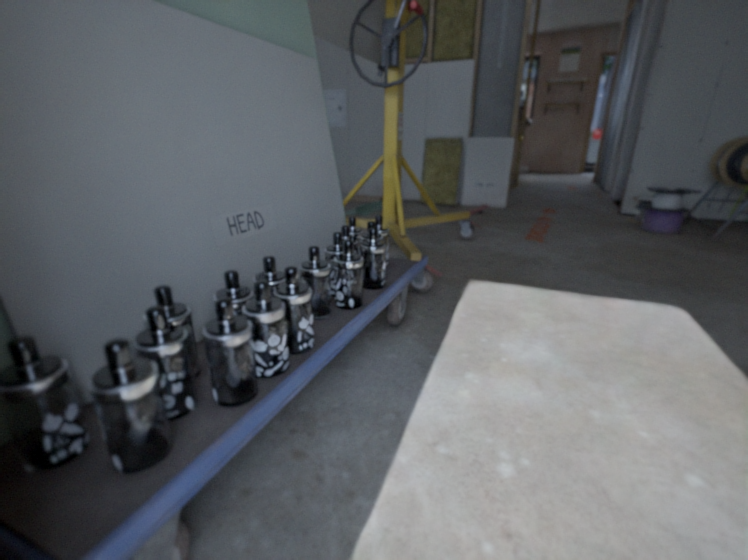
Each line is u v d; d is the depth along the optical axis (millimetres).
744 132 2726
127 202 621
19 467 454
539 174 7286
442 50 3366
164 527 453
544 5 5500
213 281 772
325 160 1168
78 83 561
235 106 840
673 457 717
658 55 2782
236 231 832
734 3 2552
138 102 642
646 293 1505
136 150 637
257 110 903
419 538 568
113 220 600
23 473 446
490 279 1650
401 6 1571
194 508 612
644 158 3000
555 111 7166
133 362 433
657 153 2958
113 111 605
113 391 406
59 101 539
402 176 3824
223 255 798
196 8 769
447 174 3499
